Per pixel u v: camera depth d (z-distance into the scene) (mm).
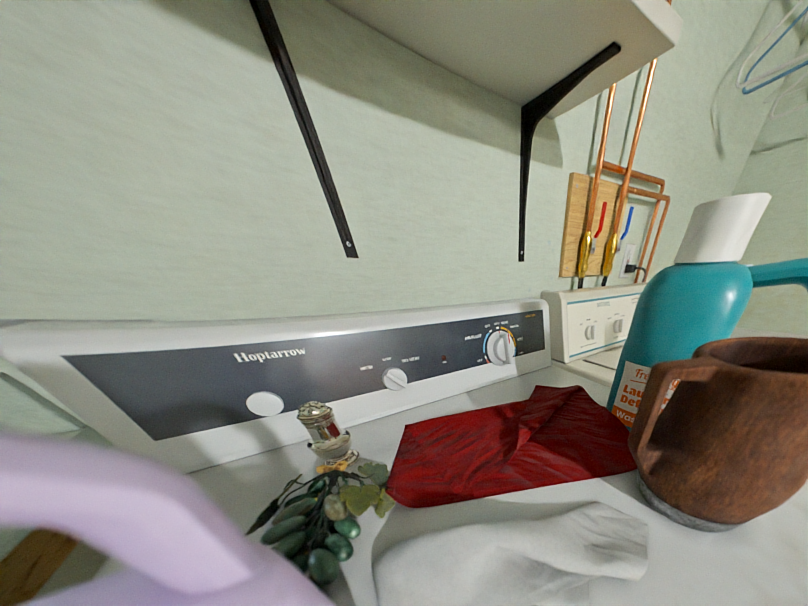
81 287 374
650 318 318
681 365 199
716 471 216
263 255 442
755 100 1089
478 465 344
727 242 269
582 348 737
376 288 554
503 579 215
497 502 293
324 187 447
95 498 75
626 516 277
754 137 1207
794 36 1059
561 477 326
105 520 78
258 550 121
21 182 335
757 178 1248
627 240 990
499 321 548
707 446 216
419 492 304
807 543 257
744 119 1101
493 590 208
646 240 1026
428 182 531
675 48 760
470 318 505
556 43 430
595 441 392
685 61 799
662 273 306
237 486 315
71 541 393
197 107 366
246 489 311
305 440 394
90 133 341
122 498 78
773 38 992
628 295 809
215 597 101
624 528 262
